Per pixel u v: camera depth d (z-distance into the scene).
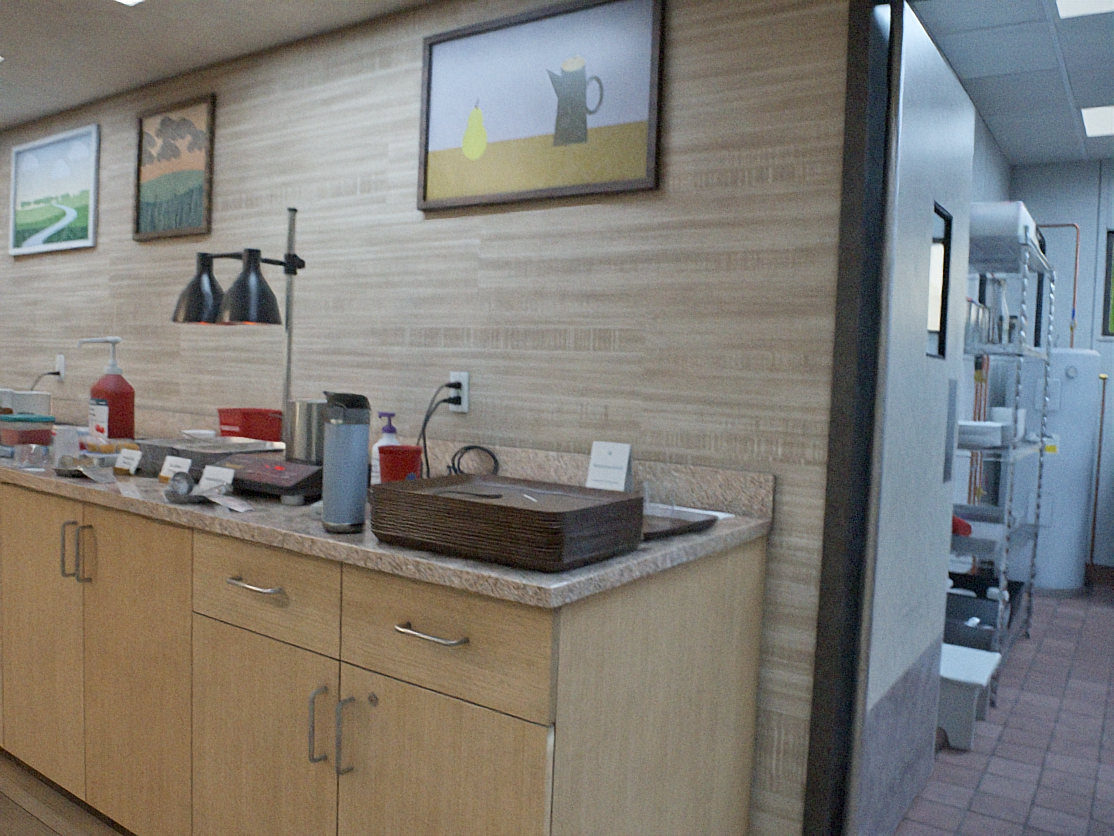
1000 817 2.453
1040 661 3.922
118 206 3.552
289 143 2.933
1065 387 5.177
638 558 1.496
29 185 3.981
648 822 1.605
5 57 3.101
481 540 1.402
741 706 1.949
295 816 1.644
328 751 1.586
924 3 3.409
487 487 1.729
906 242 1.994
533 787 1.324
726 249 2.056
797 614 1.975
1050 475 5.220
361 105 2.735
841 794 2.025
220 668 1.767
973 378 5.012
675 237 2.130
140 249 3.460
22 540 2.256
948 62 4.007
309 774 1.618
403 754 1.478
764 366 2.009
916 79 1.998
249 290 2.237
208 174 3.159
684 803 1.732
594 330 2.266
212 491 1.929
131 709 1.967
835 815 1.996
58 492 2.087
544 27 2.324
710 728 1.813
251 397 3.068
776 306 1.991
